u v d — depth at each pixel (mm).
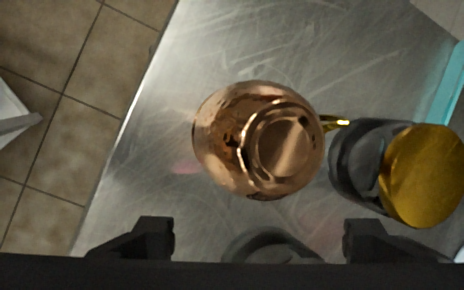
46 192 1131
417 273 109
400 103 403
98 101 1146
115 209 323
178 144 333
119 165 320
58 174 1135
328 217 392
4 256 119
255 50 344
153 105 322
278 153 255
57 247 1160
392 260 140
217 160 263
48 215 1140
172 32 319
